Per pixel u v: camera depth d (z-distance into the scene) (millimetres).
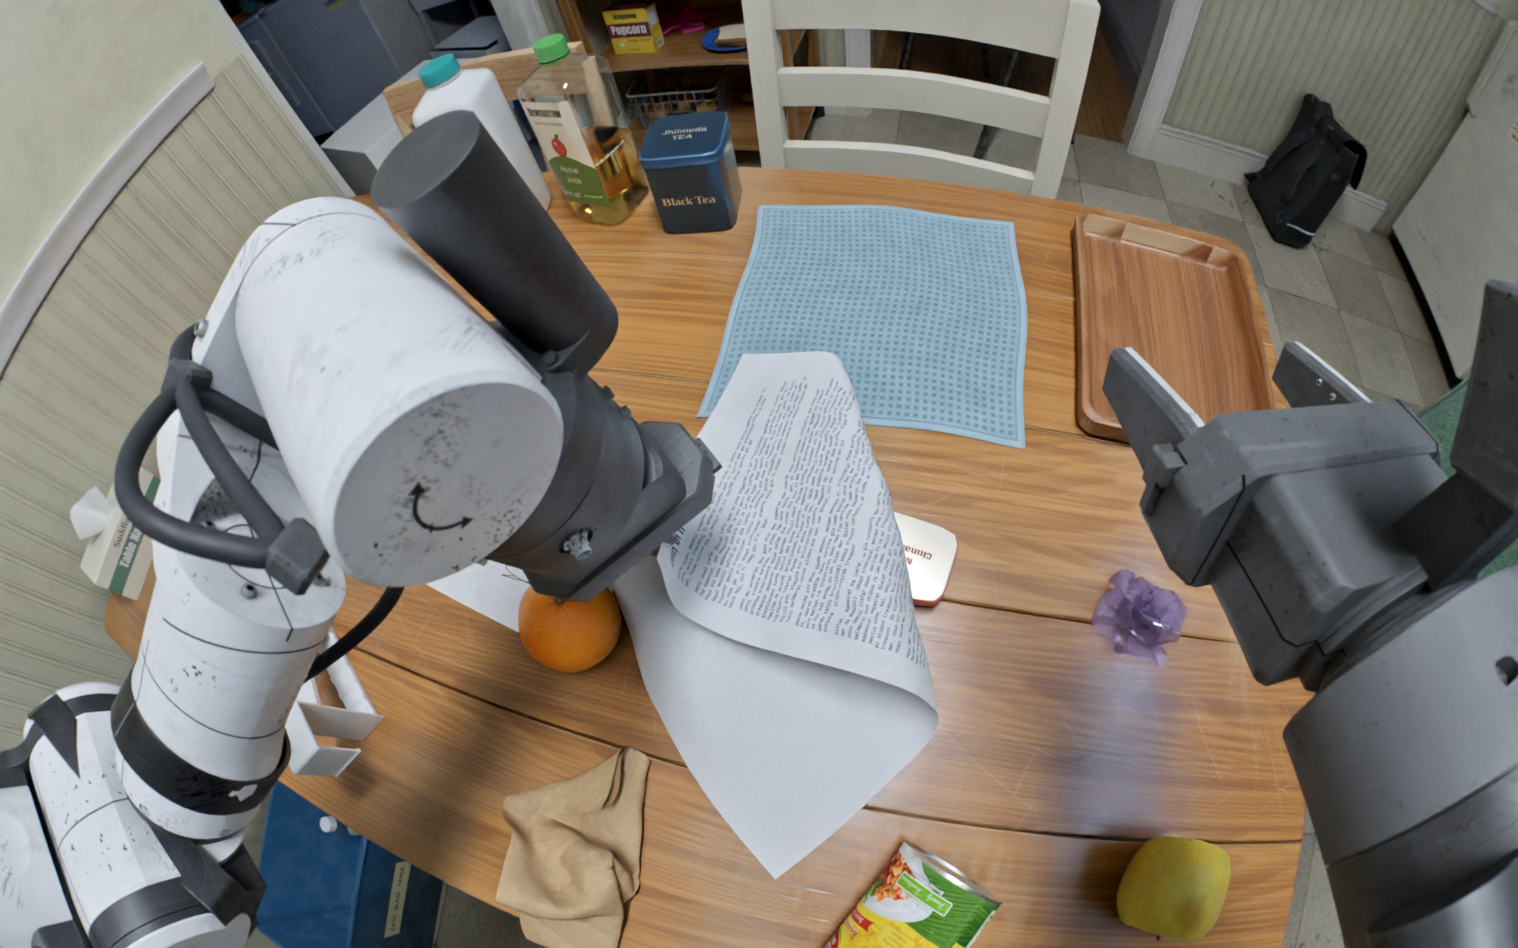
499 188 133
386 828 402
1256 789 335
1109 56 1971
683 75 1805
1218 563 151
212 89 552
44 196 352
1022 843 354
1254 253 1447
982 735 390
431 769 421
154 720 130
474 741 428
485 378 115
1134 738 371
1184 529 145
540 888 328
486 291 156
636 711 426
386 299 119
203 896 136
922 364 518
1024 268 553
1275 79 1190
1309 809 105
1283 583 120
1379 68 945
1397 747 77
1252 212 1521
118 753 133
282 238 129
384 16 1806
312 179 812
